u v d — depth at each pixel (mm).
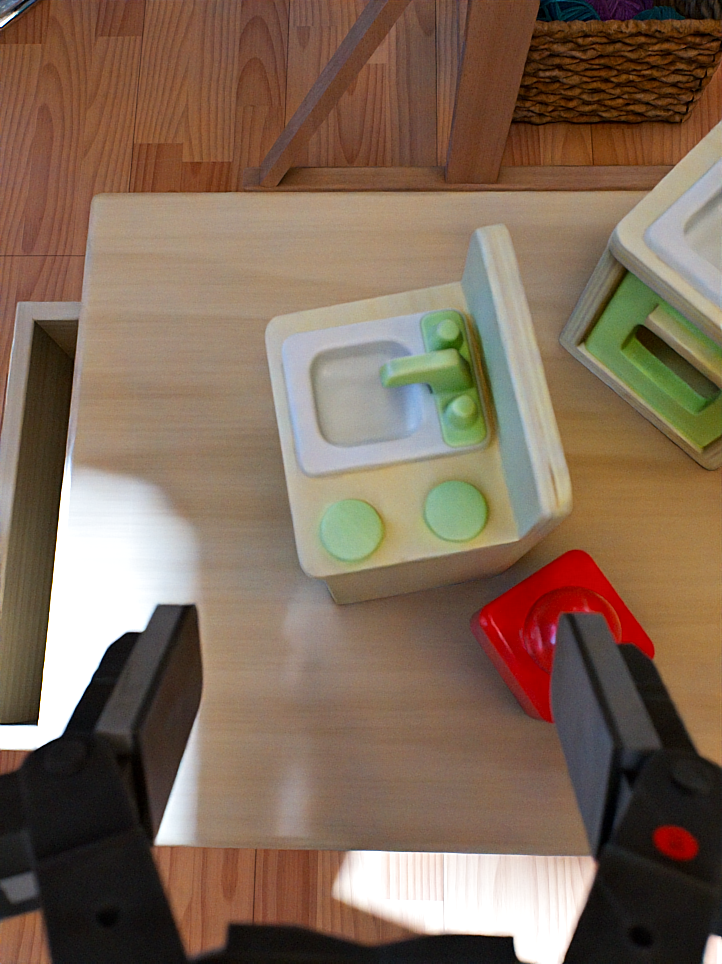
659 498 333
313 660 323
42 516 489
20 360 469
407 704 317
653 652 283
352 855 839
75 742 110
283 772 313
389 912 825
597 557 328
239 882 836
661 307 275
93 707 126
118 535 337
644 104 990
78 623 329
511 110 837
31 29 1086
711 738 311
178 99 1053
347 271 361
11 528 448
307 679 321
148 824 123
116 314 360
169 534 336
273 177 951
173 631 138
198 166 1030
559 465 204
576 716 134
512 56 765
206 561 333
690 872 93
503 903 824
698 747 310
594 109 994
